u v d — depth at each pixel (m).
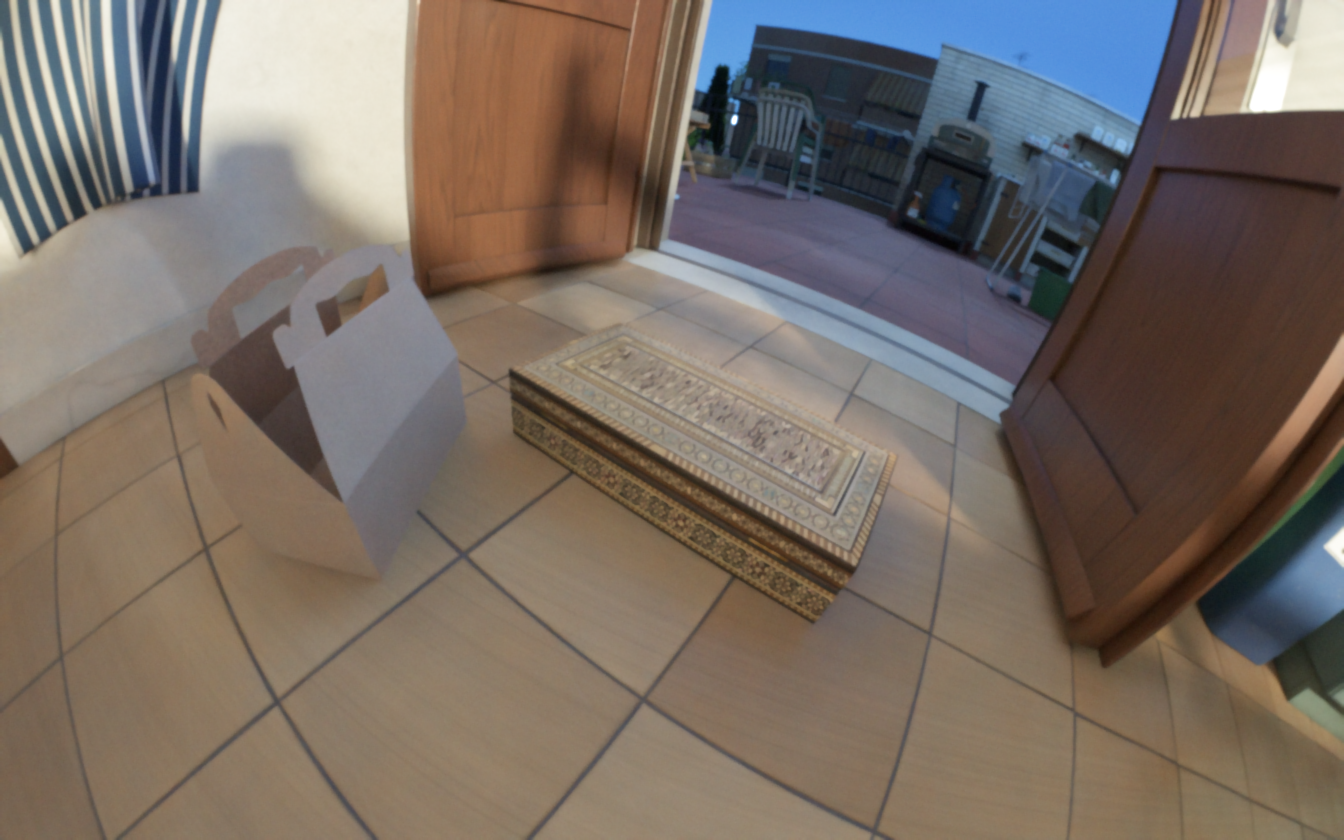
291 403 0.336
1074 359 0.546
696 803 0.242
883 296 1.305
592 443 0.419
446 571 0.341
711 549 0.393
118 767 0.120
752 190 3.296
